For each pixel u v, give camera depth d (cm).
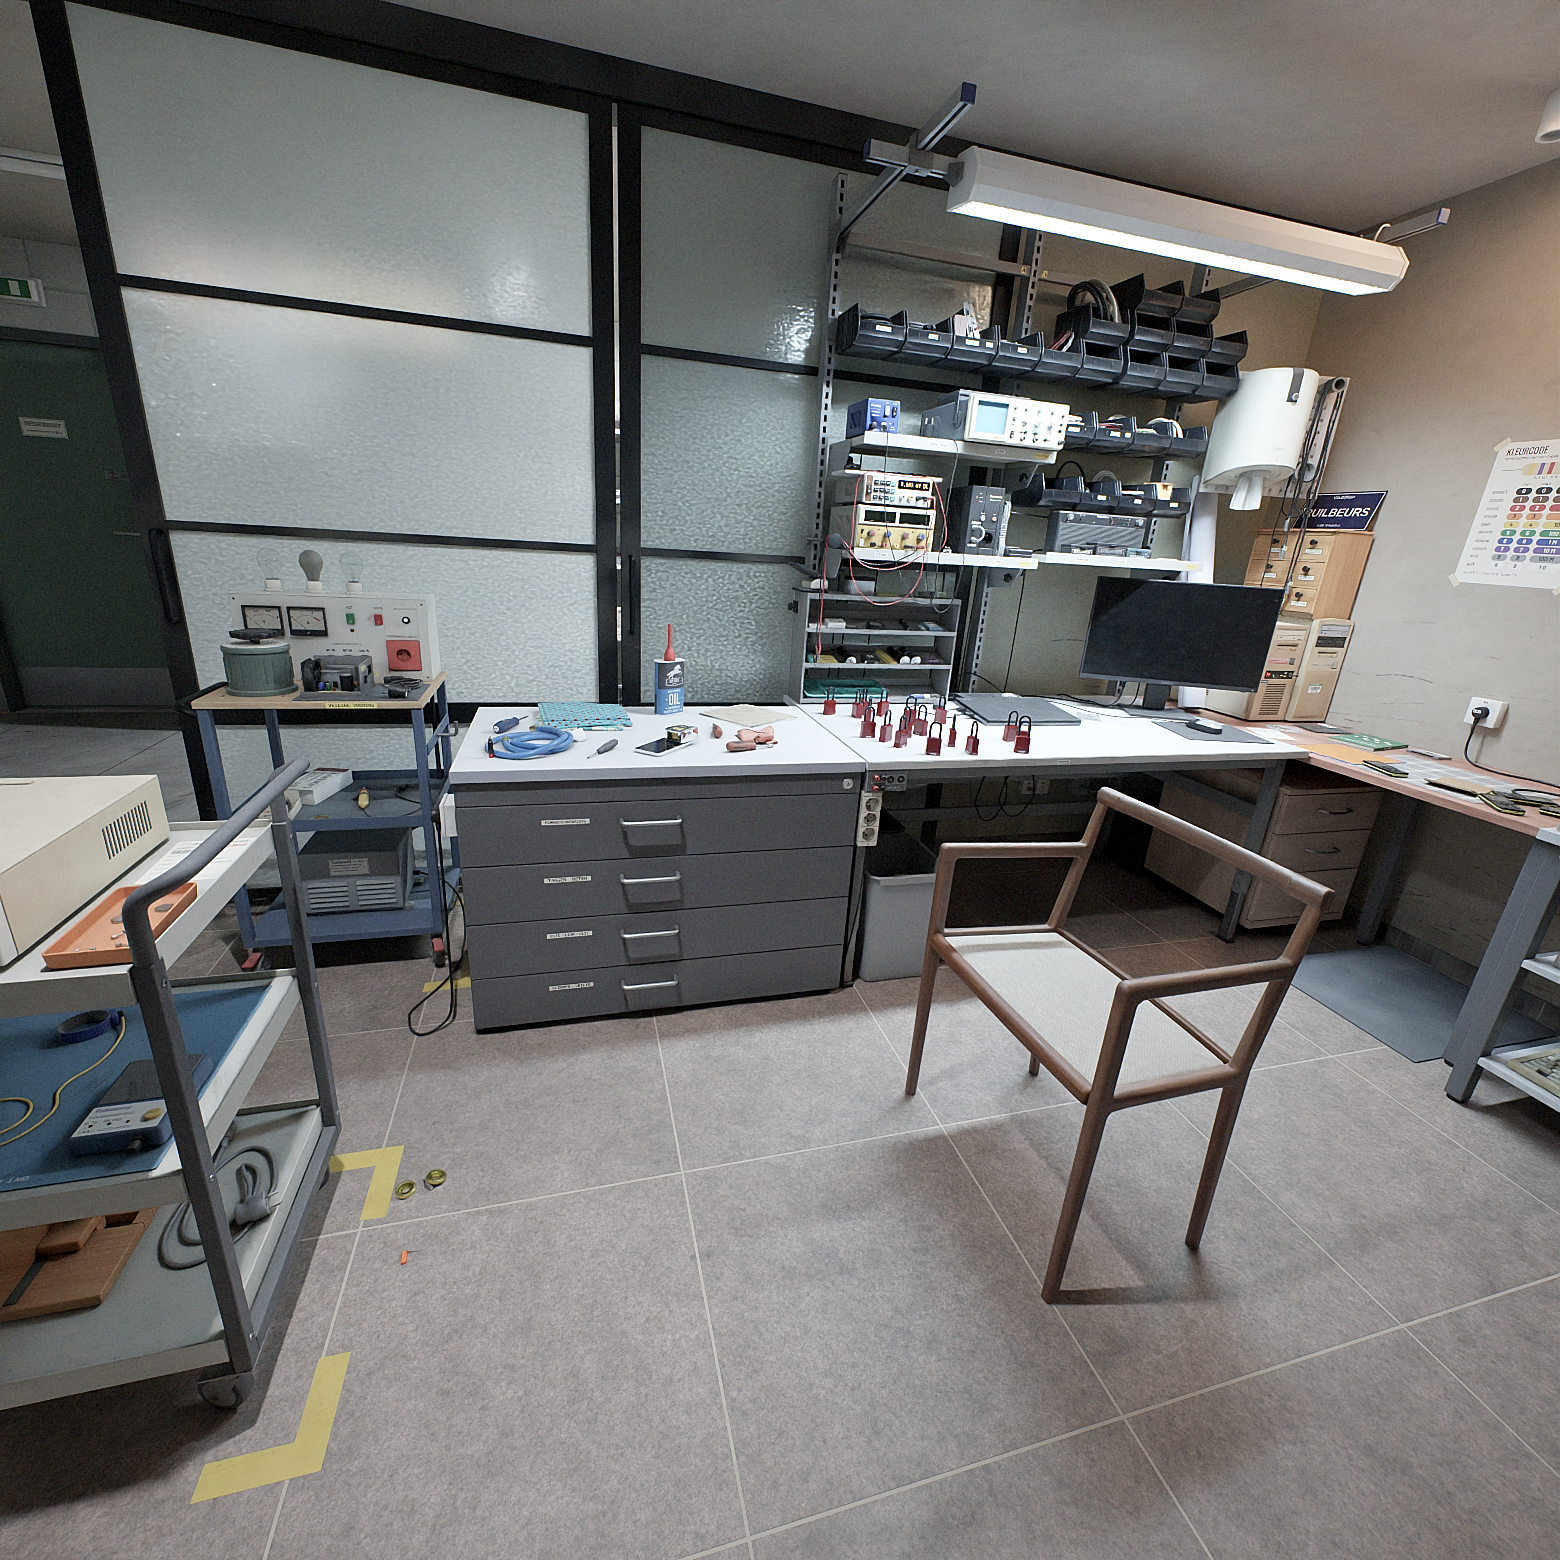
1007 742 216.9
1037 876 299.7
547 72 192.4
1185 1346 123.5
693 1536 96.2
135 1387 108.4
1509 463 226.2
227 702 176.6
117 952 82.9
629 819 177.7
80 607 427.1
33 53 210.8
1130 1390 116.5
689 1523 97.5
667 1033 192.0
